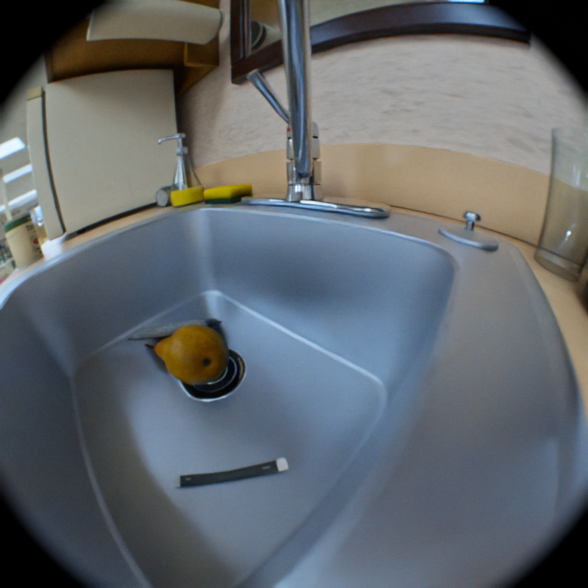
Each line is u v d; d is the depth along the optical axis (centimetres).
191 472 16.3
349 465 17.0
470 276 11.3
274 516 13.5
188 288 41.7
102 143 37.7
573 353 5.4
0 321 10.6
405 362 20.1
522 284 10.4
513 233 21.3
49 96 18.6
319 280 26.2
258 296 35.5
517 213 19.8
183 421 21.0
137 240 31.4
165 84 41.7
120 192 48.1
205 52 33.5
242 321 36.2
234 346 31.3
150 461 16.5
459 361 6.2
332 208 25.2
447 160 23.3
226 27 30.0
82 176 37.4
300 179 26.5
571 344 5.9
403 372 20.0
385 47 19.6
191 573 8.3
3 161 101.0
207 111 49.7
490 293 9.6
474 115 18.5
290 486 15.8
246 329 34.4
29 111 16.3
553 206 15.6
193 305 40.8
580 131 8.3
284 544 11.2
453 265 13.4
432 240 16.9
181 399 23.5
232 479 15.8
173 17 17.0
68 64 15.8
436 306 15.5
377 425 20.0
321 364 28.1
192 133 58.5
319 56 26.1
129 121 40.4
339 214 24.8
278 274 30.4
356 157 31.9
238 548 10.9
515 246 17.0
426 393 5.5
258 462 17.8
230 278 39.3
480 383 5.3
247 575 8.9
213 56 35.6
